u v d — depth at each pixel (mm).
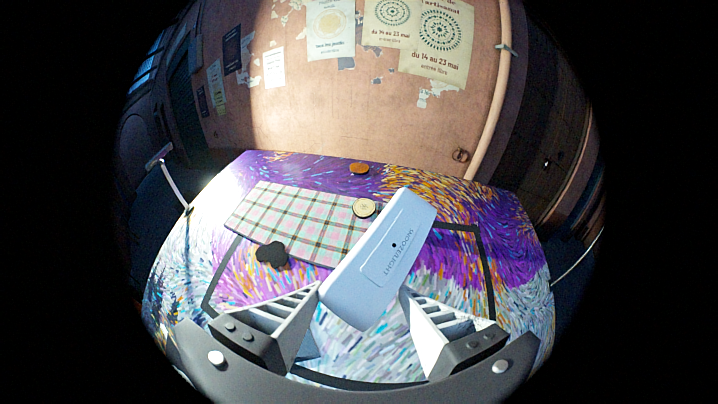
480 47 401
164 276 164
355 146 1066
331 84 806
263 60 714
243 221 417
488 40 340
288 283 303
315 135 1077
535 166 717
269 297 269
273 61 722
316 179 597
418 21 435
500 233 401
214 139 1357
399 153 1017
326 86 820
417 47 549
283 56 697
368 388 132
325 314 260
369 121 922
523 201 971
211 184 558
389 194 545
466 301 259
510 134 645
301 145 1163
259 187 546
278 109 982
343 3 425
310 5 434
